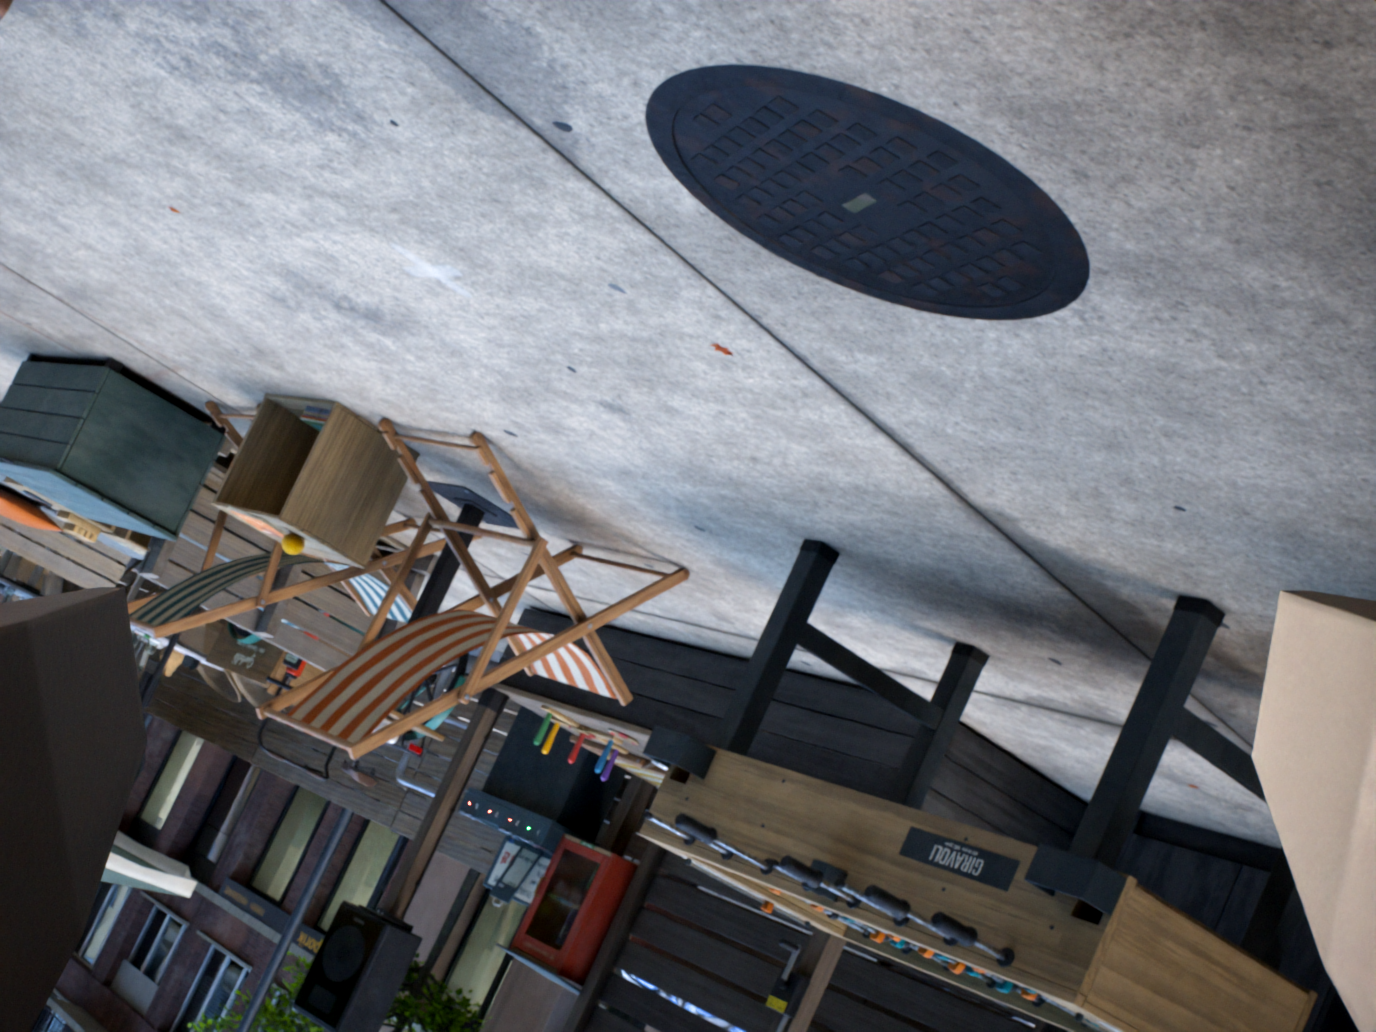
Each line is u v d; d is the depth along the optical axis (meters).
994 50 2.262
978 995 7.168
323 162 3.803
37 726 0.091
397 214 3.906
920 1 2.234
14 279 6.521
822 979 6.174
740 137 2.800
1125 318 2.802
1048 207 2.571
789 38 2.460
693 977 8.377
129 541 9.406
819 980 6.167
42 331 7.281
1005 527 4.056
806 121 2.659
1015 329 3.025
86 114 4.238
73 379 7.344
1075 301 2.825
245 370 6.199
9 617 0.091
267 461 6.443
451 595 9.190
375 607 7.337
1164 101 2.200
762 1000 8.354
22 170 4.998
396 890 8.176
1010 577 4.409
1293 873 0.095
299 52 3.292
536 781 9.480
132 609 7.018
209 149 4.069
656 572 6.070
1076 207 2.544
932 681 5.948
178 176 4.377
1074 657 4.847
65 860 0.096
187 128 3.998
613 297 3.783
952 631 5.183
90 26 3.660
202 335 5.977
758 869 4.549
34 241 5.779
